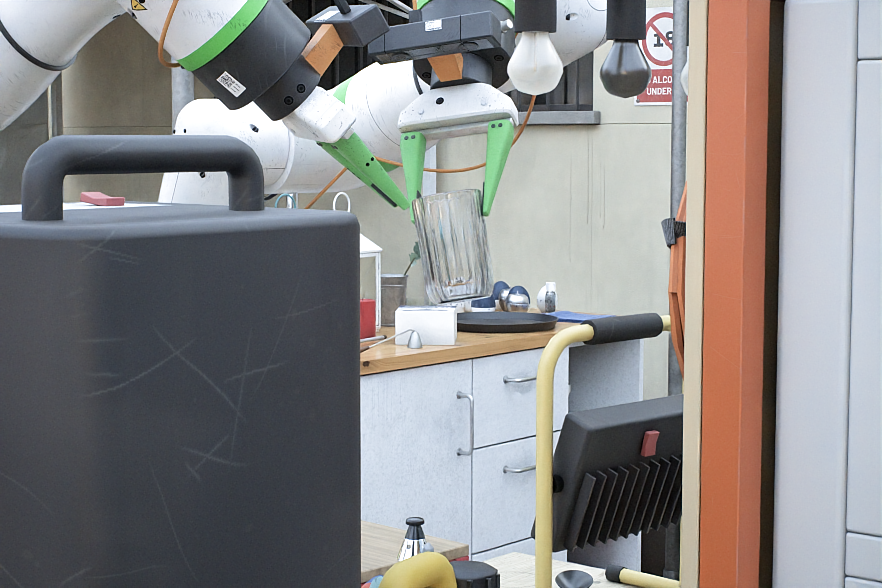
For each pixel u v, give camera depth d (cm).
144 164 96.4
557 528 160.5
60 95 679.6
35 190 90.7
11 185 666.9
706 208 112.5
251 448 95.2
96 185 679.9
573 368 445.4
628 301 518.8
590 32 177.3
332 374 100.4
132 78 660.9
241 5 142.2
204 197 199.0
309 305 98.4
